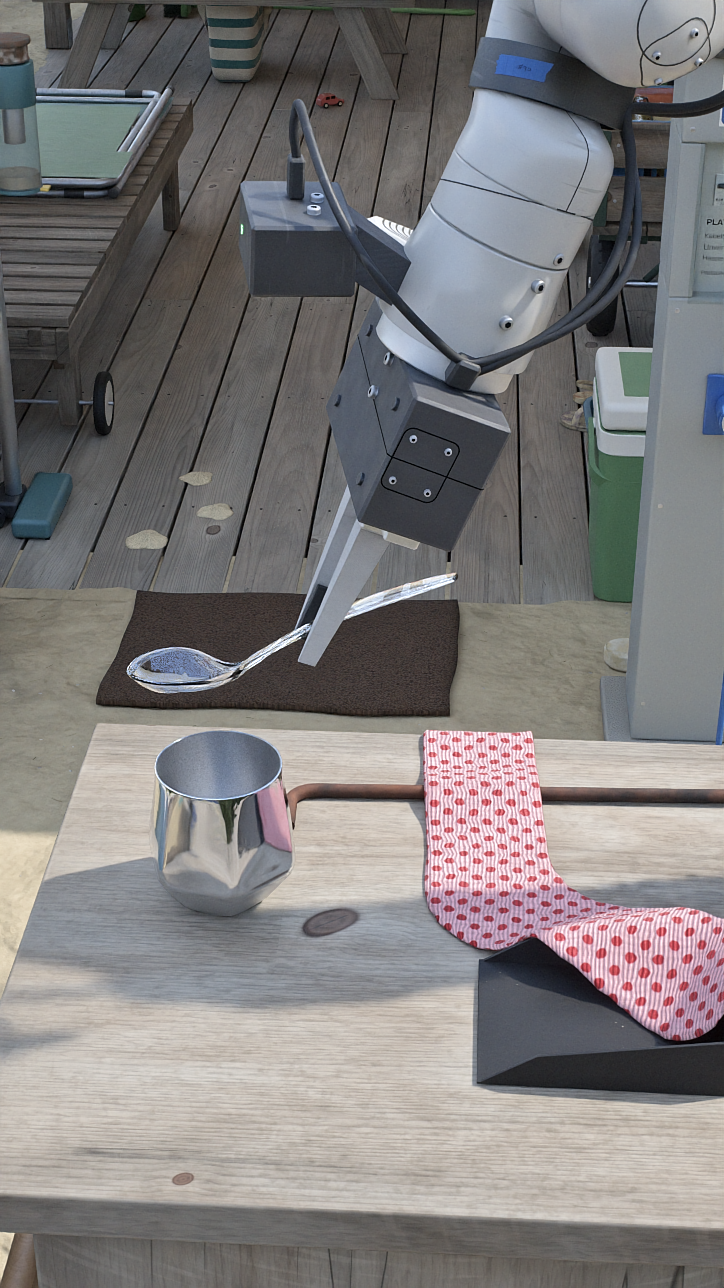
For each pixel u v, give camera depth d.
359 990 1.068
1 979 2.686
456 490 0.876
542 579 3.721
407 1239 0.934
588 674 3.414
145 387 4.564
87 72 6.955
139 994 1.064
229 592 3.672
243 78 7.113
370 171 6.141
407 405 0.857
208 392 4.538
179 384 4.581
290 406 4.465
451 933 1.112
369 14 7.502
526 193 0.840
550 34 0.843
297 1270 0.974
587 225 0.866
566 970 1.079
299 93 7.014
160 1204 0.933
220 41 7.029
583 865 1.169
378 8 7.489
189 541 3.860
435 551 3.824
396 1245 0.936
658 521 2.970
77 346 4.110
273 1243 0.941
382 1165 0.952
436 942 1.104
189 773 1.137
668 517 2.965
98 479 4.115
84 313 4.172
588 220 0.864
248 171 6.137
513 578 3.725
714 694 3.113
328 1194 0.936
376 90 6.922
